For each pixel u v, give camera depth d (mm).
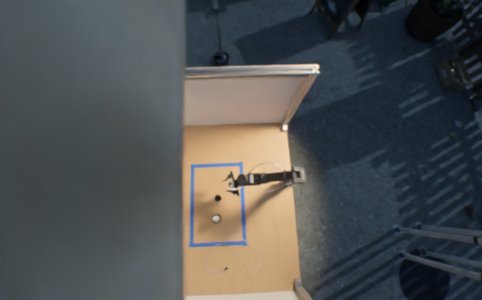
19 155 63
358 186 2185
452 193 2175
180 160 267
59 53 81
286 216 1427
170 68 243
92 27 103
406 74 2530
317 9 2756
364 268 1990
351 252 2026
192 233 1394
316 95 2436
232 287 1317
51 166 76
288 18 2709
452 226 2090
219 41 2209
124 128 133
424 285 1950
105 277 103
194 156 1521
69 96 86
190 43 2592
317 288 1945
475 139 2333
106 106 114
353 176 2210
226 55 2513
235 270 1342
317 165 2234
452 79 2353
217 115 1420
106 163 112
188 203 1441
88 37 100
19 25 63
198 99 1193
